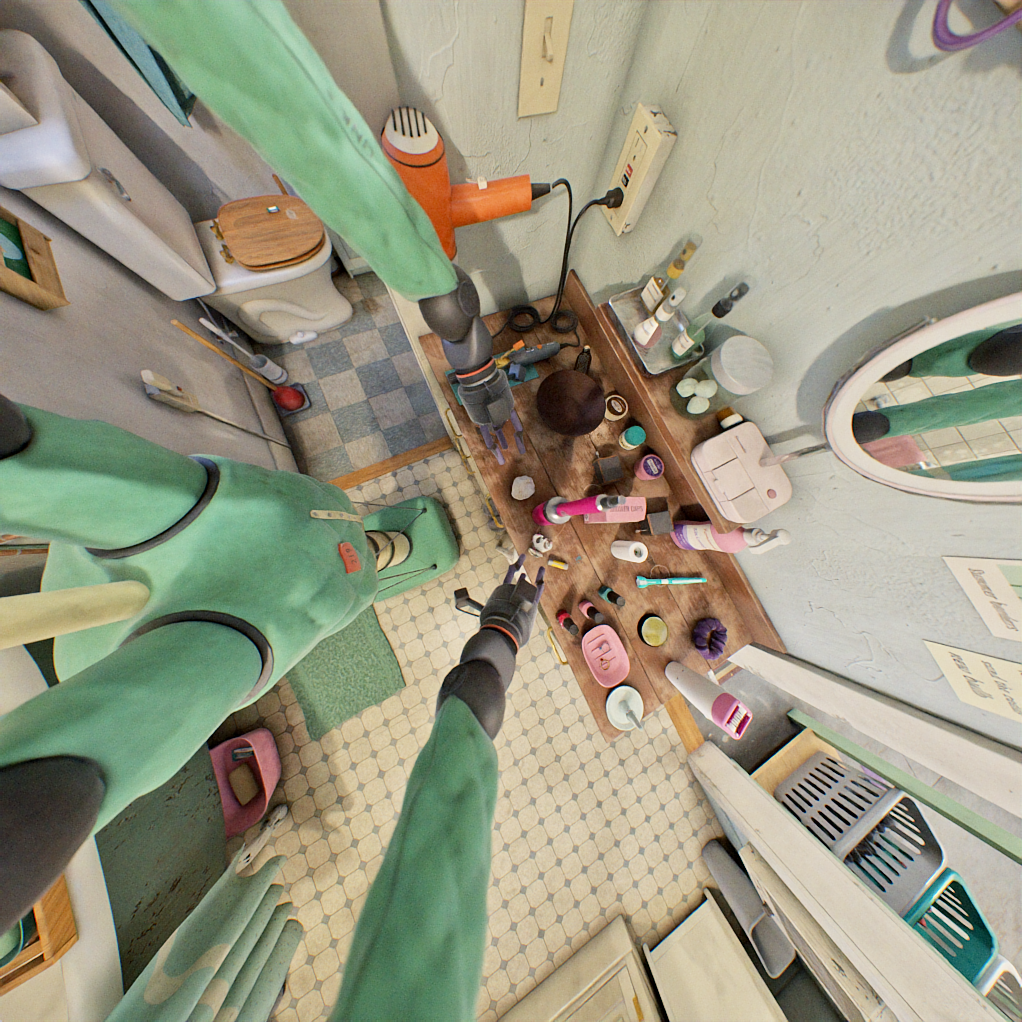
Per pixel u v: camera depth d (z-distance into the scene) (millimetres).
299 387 1376
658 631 533
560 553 548
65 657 302
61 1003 735
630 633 537
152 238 823
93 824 191
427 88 300
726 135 300
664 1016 1068
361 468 1347
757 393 379
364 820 1096
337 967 1007
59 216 717
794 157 263
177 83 844
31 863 158
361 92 274
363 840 1084
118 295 821
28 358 566
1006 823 1448
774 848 915
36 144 630
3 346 538
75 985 536
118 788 213
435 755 185
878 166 226
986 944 970
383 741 1153
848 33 214
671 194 373
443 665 1235
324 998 988
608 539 567
